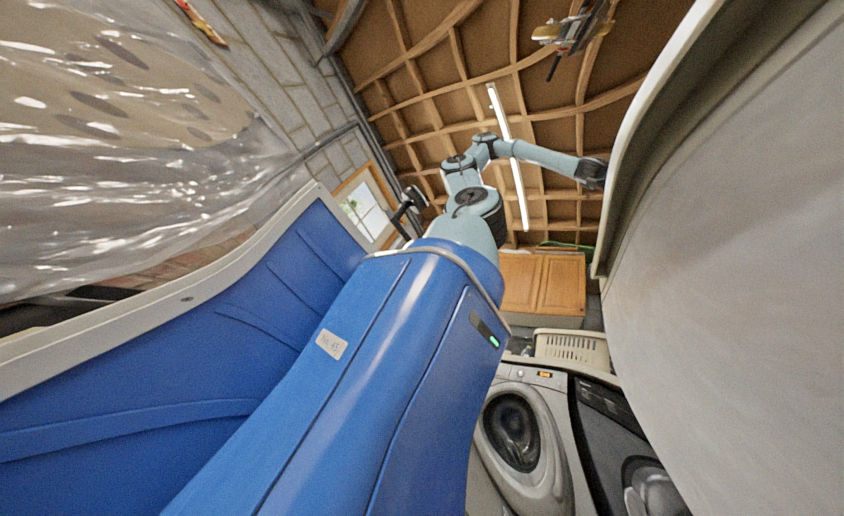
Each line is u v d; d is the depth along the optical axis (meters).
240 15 1.232
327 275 0.351
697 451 0.205
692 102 0.196
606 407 0.907
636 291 0.239
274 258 0.278
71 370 0.188
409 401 0.164
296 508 0.118
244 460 0.155
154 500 0.210
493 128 1.779
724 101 0.176
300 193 0.330
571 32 0.684
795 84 0.152
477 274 0.296
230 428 0.228
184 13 1.100
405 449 0.149
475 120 1.750
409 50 1.369
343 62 1.750
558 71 1.224
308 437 0.136
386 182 2.421
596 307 1.720
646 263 0.221
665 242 0.196
